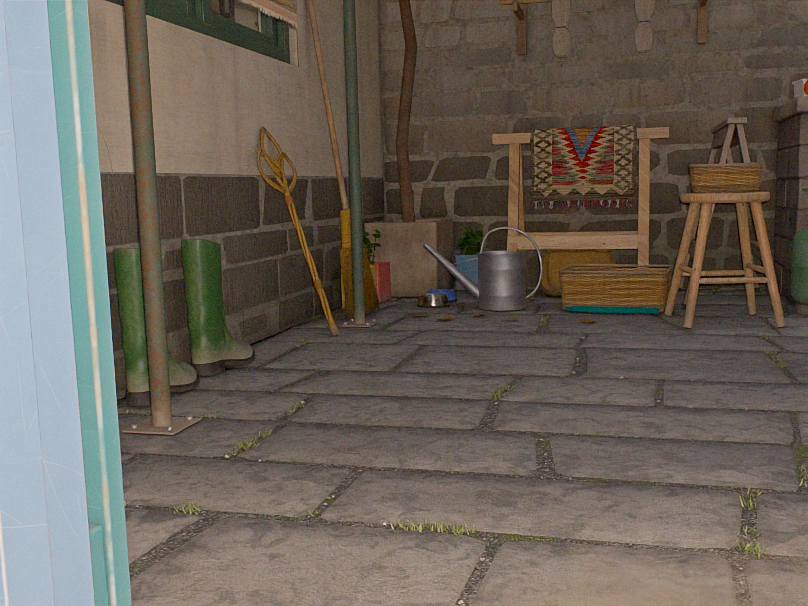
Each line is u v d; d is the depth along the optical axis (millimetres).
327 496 1429
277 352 2697
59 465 359
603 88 4007
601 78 4002
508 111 4129
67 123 540
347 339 2896
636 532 1241
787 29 3776
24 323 320
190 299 2325
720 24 3842
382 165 4316
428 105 4222
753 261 3944
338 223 3679
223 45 2635
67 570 365
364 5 4002
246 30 2924
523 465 1551
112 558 578
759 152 3876
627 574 1104
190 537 1273
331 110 3325
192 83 2452
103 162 2046
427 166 4266
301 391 2161
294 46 3219
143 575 1140
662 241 4035
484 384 2189
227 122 2664
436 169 4257
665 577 1093
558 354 2552
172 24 2345
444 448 1662
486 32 4105
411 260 3925
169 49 2331
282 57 3161
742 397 1994
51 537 355
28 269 339
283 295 3101
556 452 1623
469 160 4210
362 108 3989
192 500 1417
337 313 3512
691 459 1557
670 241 4024
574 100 4045
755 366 2314
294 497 1417
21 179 335
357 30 3907
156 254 1798
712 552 1176
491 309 3466
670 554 1162
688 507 1328
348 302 3288
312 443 1717
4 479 311
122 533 588
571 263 3791
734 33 3832
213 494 1441
